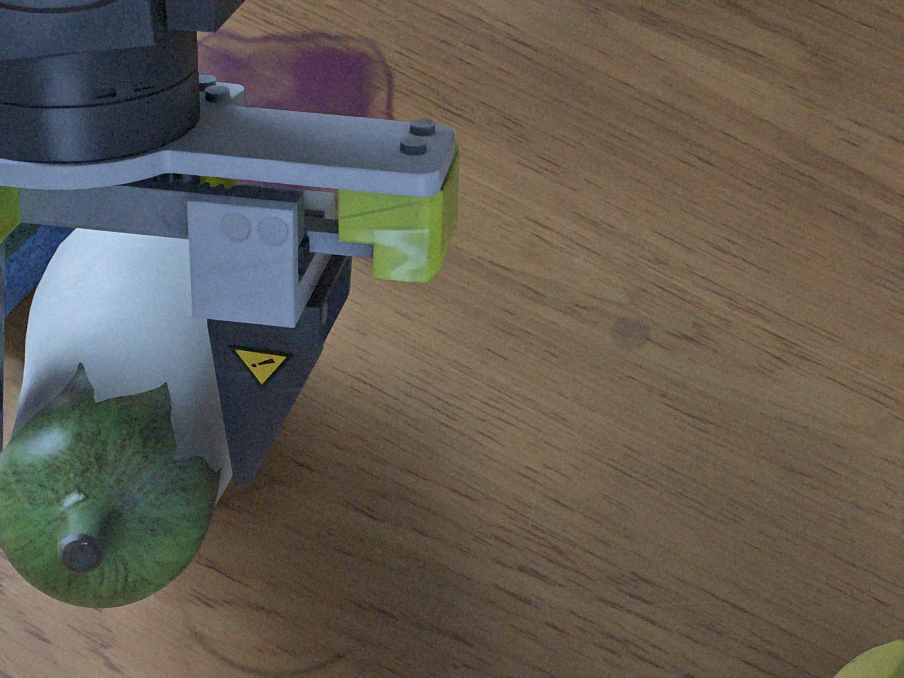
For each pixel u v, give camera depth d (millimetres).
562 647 469
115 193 338
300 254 345
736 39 608
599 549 487
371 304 531
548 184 563
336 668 461
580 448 506
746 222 560
